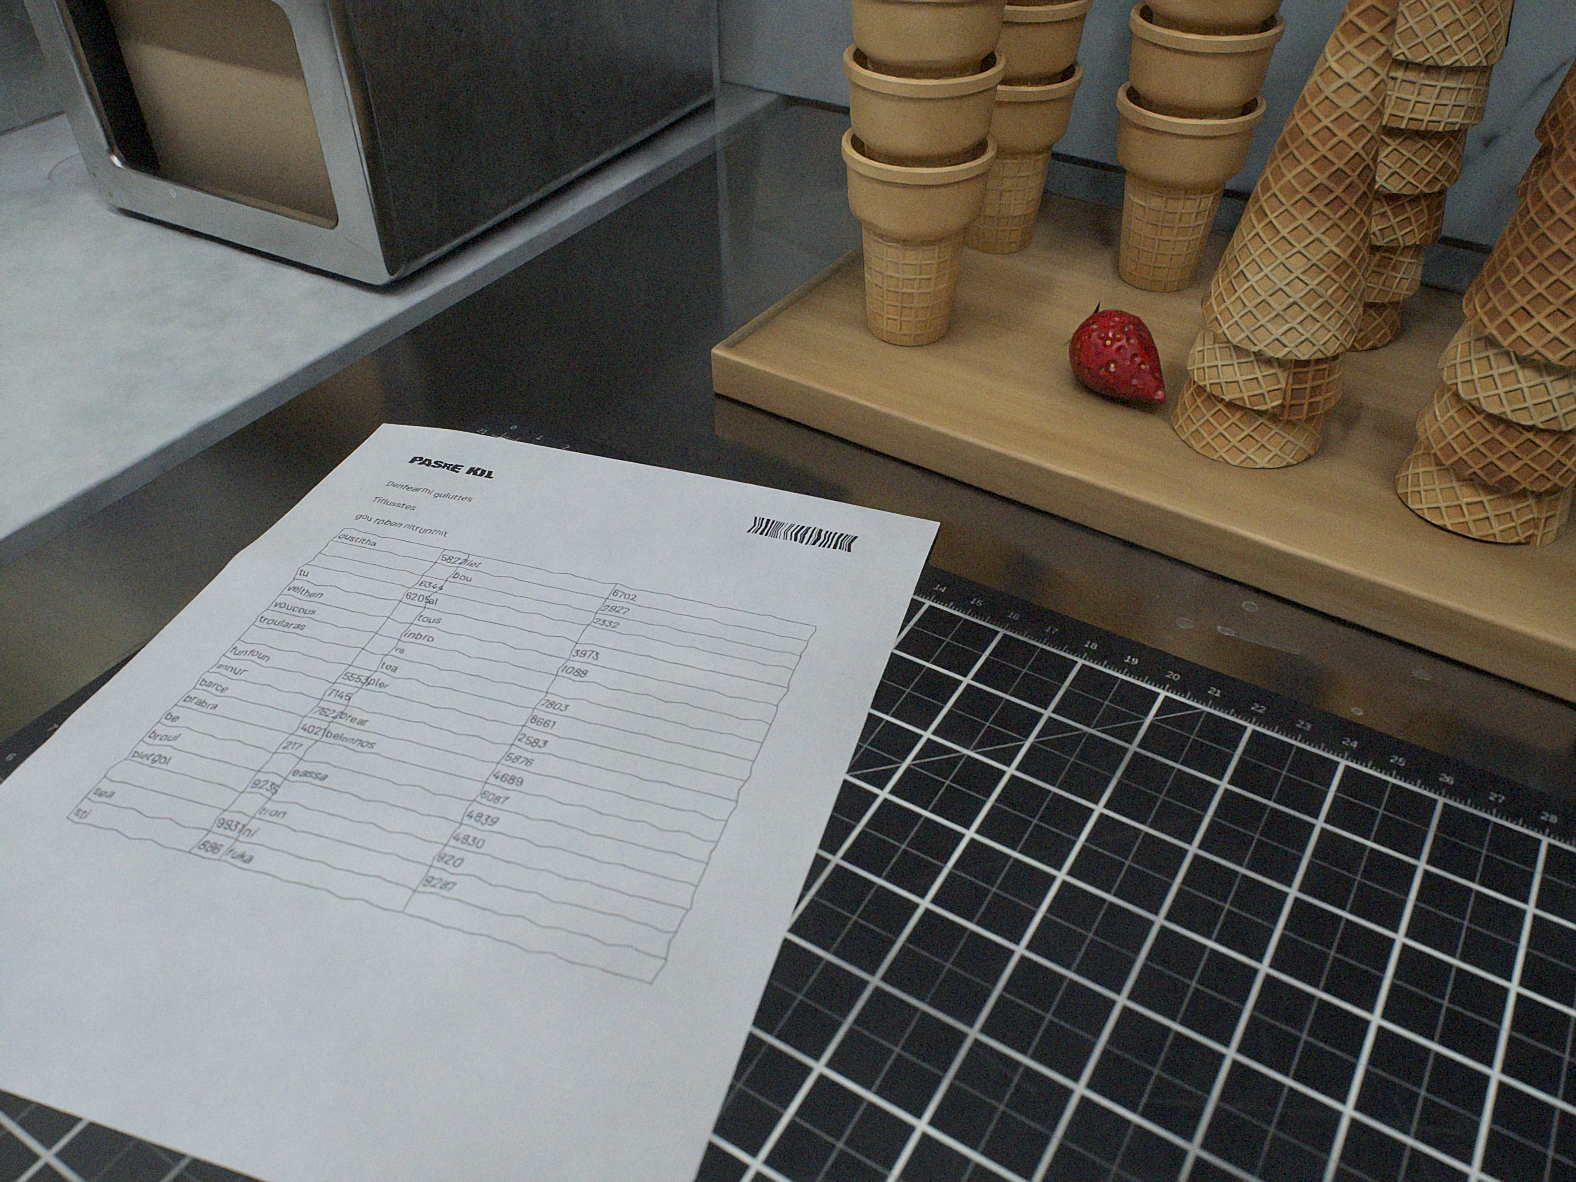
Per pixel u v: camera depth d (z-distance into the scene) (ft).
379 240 1.761
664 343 1.733
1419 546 1.286
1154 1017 0.948
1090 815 1.094
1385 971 0.977
